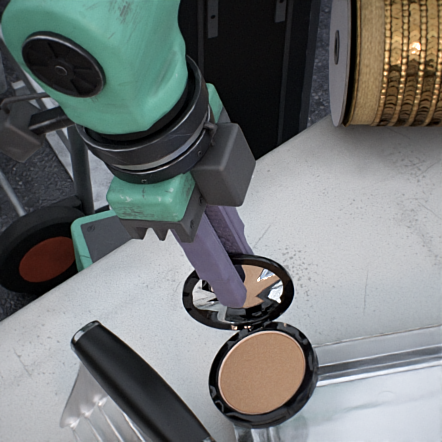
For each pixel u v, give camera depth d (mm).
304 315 812
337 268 840
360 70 838
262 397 658
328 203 881
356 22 834
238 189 559
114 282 830
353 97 851
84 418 725
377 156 914
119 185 550
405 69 837
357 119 880
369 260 845
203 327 804
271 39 1131
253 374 671
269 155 916
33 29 466
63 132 1622
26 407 761
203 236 597
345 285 829
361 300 821
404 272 838
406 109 862
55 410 760
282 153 916
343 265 842
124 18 462
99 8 455
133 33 466
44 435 748
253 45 1129
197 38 1094
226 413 659
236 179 556
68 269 1700
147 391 616
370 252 850
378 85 845
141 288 826
